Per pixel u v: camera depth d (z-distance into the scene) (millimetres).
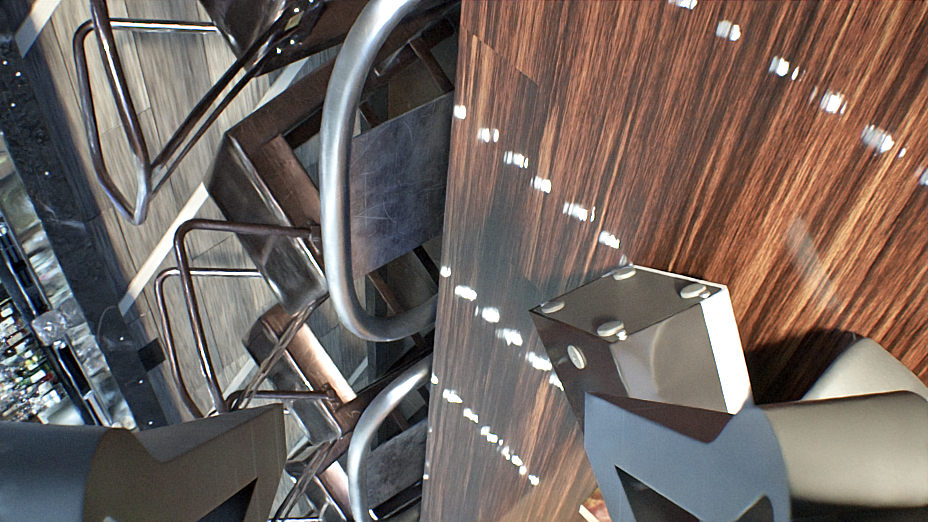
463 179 698
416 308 1007
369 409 1088
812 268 465
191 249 2478
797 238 463
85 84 1340
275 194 1622
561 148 582
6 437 90
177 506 109
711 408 486
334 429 2113
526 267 694
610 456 147
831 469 87
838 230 438
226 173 1746
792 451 88
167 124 2117
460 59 617
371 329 941
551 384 763
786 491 87
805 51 399
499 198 672
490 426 912
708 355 481
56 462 87
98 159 1323
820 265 460
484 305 782
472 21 584
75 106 1884
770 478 90
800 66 406
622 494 141
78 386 6796
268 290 2884
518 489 944
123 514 94
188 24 1397
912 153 381
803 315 488
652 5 458
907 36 354
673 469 118
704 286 492
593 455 157
